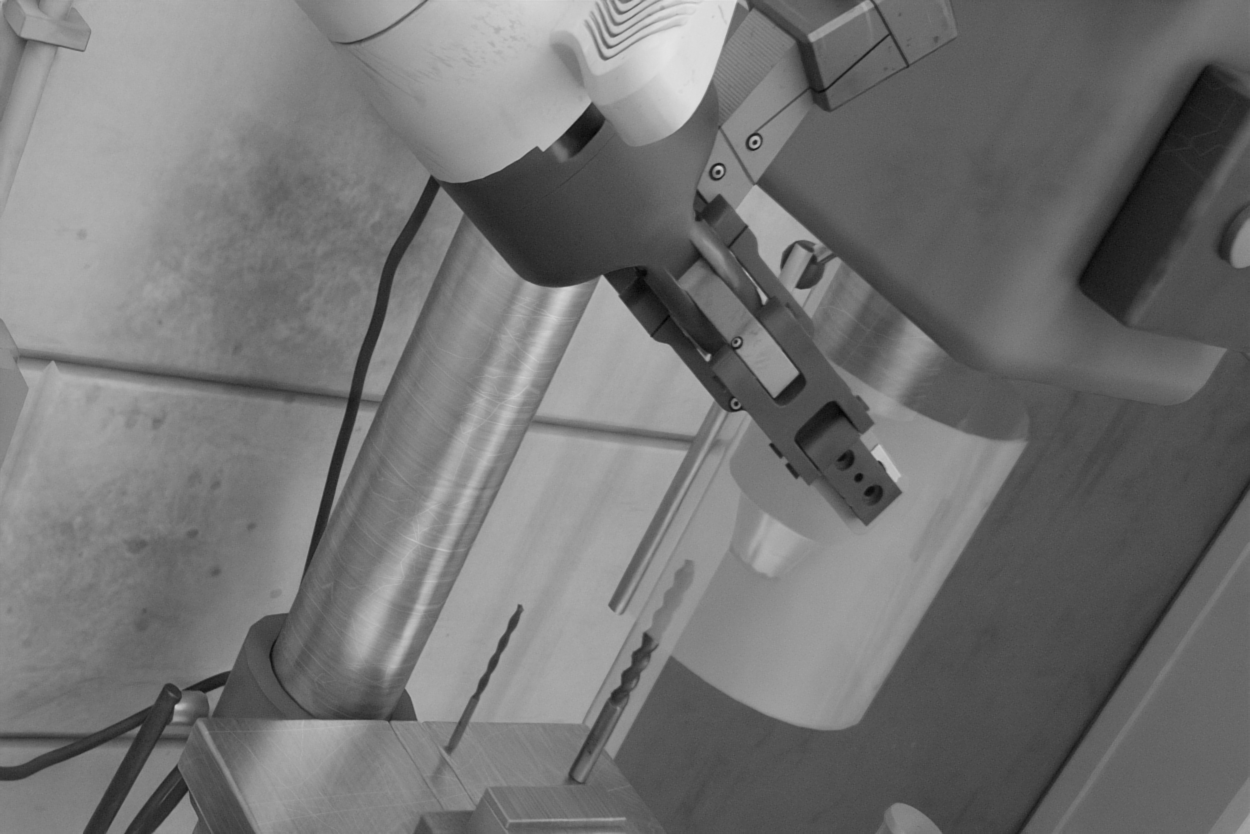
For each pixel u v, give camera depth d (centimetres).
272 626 110.4
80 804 127.3
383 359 117.7
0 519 112.0
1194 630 206.7
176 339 110.0
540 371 96.4
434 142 52.0
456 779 99.7
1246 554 202.7
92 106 99.6
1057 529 191.6
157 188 104.0
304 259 110.9
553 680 141.8
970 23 67.8
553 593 136.5
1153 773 209.4
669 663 175.9
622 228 52.1
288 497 120.5
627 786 105.6
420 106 51.2
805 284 101.3
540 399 98.3
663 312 55.2
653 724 179.9
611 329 124.7
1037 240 65.1
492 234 54.3
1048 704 209.4
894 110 70.2
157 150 102.7
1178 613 207.4
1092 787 215.3
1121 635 208.2
